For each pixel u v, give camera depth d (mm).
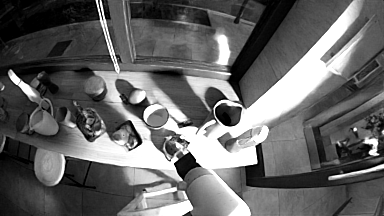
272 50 461
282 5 321
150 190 1076
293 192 1274
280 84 450
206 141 551
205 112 613
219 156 531
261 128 372
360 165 278
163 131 534
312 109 2115
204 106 626
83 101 511
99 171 1036
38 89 408
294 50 348
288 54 378
